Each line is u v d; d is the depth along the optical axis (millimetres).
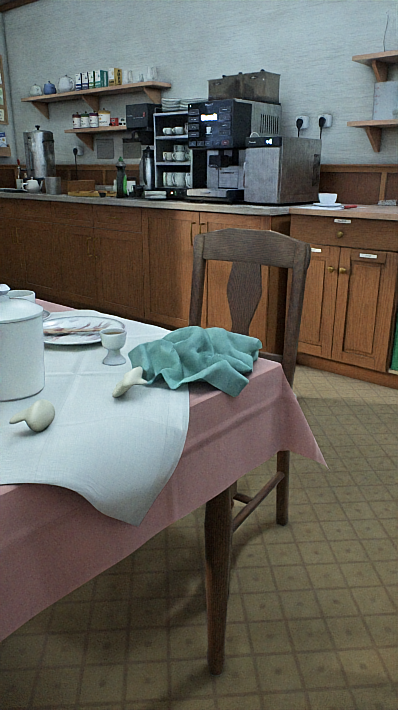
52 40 4681
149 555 1632
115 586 1510
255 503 1531
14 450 693
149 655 1297
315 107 3300
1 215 4682
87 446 692
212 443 897
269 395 1010
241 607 1441
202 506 1870
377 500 1910
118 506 706
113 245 3838
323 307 2976
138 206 3541
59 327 1212
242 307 1637
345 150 3243
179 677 1241
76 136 4778
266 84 3192
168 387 904
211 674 1248
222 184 3386
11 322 810
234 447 950
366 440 2333
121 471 702
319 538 1712
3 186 5390
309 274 2978
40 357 863
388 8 2905
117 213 3732
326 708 1172
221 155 3189
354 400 2736
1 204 4651
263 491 1588
